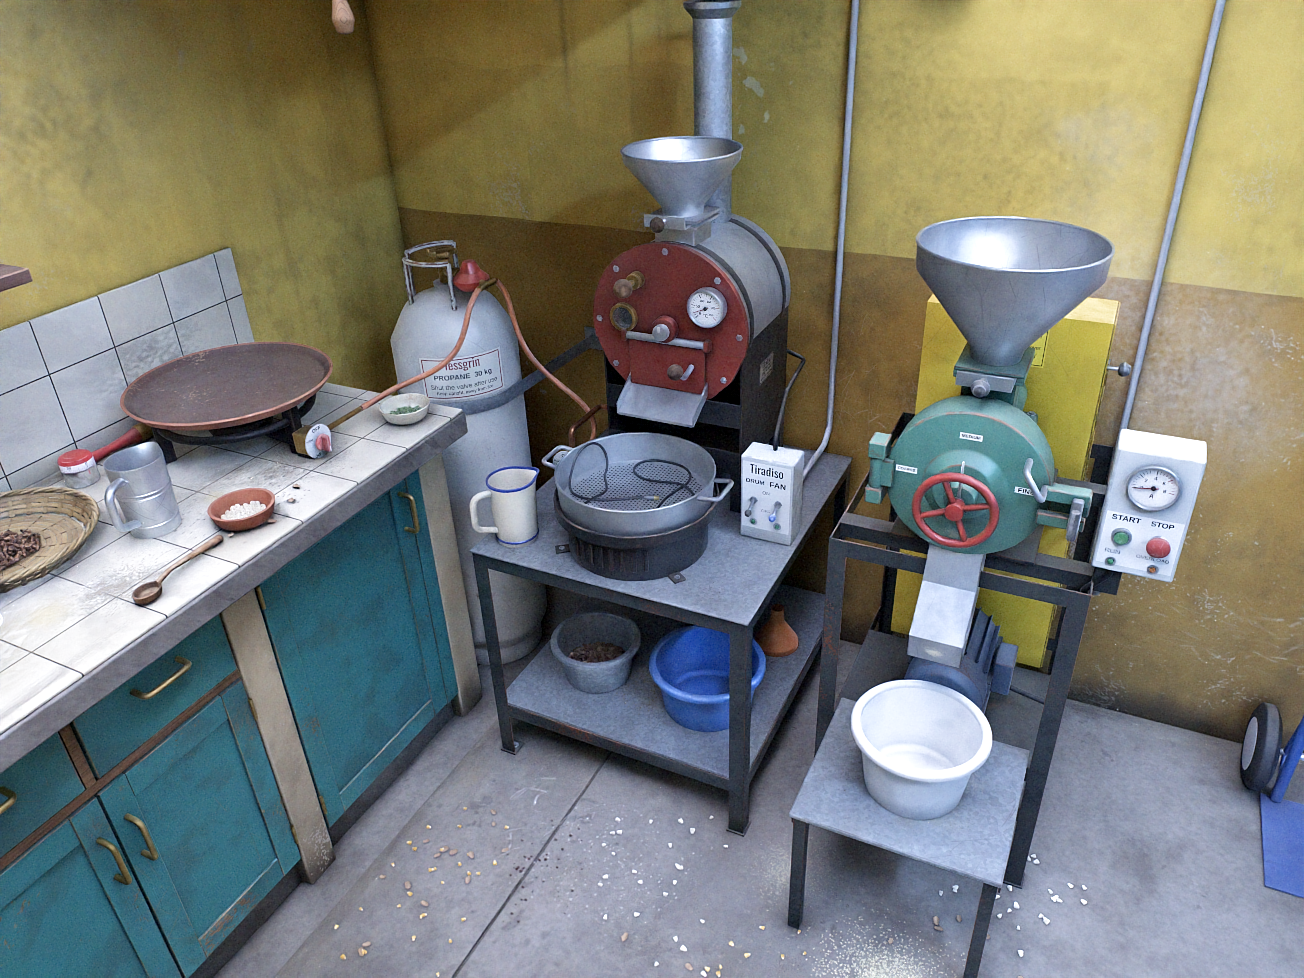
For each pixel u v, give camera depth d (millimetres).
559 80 2314
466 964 1918
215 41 2086
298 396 1915
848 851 2119
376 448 1979
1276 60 1694
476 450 2333
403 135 2586
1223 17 1699
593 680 2309
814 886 2045
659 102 2231
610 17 2186
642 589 1968
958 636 1694
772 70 2085
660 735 2213
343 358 2633
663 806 2245
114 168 1937
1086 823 2158
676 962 1906
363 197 2581
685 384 2073
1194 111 1769
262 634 1810
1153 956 1878
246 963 1934
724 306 1935
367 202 2598
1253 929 1918
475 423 2299
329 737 2053
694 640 2349
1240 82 1733
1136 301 1983
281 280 2384
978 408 1584
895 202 2104
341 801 2123
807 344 2356
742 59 2102
